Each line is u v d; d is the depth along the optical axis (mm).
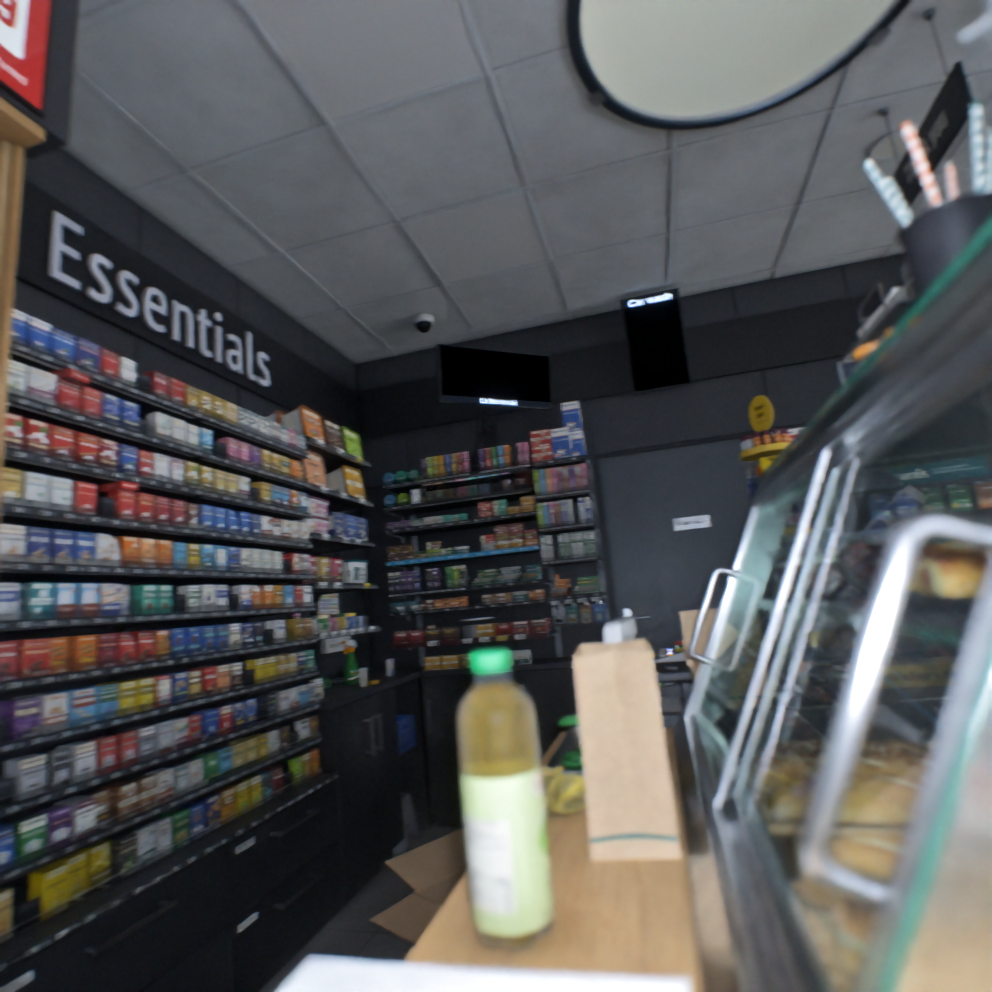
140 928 1472
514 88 2015
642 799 596
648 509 3494
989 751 197
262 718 2152
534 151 2316
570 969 416
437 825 3322
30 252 1881
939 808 205
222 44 1754
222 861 1771
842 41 810
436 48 1833
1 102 1241
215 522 2053
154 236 2449
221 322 2772
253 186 2361
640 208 2725
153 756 1676
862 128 2323
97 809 1510
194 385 2574
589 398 3648
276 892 1982
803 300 3402
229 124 2049
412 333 3773
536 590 3303
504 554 3513
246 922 1828
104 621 1577
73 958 1298
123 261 2249
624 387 3594
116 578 1793
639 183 2553
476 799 463
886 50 1967
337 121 2075
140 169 2209
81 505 1564
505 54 1882
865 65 2023
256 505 2273
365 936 2227
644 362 3491
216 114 2002
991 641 207
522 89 2022
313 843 2218
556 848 625
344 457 3033
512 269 3129
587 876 555
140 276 2324
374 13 1702
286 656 2360
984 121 2324
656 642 3380
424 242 2830
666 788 586
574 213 2722
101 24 1651
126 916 1440
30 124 1303
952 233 421
